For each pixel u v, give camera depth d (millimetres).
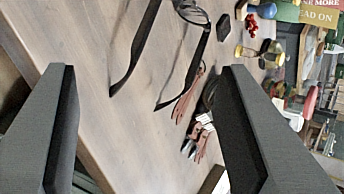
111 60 387
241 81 78
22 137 61
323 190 58
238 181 72
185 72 548
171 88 522
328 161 5794
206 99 631
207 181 750
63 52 325
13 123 63
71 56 335
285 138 66
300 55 2258
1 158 58
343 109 12242
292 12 737
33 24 290
